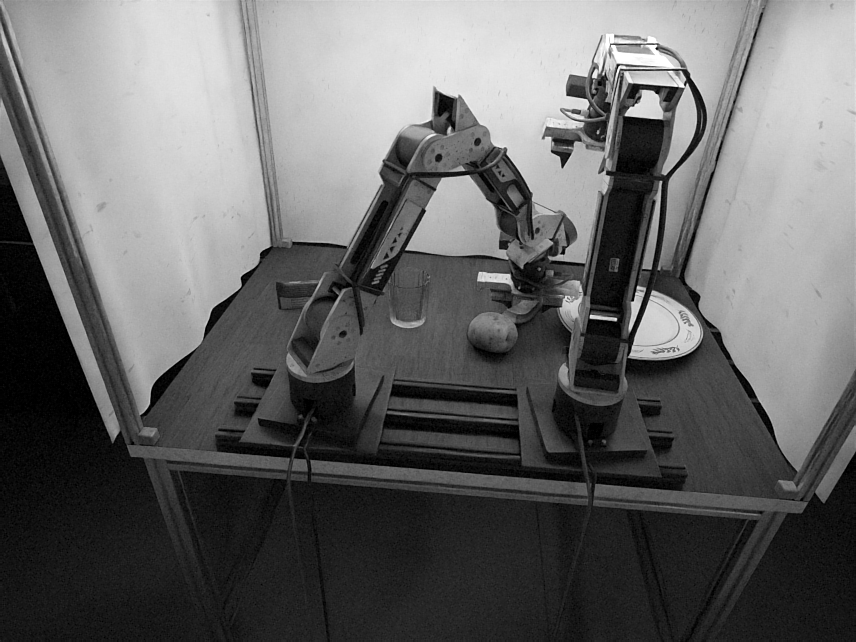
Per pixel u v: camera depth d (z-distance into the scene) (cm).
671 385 95.1
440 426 83.4
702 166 114.9
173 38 84.2
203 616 102.8
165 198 84.6
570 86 97.2
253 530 125.9
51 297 152.3
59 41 62.4
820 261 79.3
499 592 139.3
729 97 107.6
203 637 126.7
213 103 99.3
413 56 110.1
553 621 133.9
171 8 82.7
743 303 99.9
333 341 74.7
